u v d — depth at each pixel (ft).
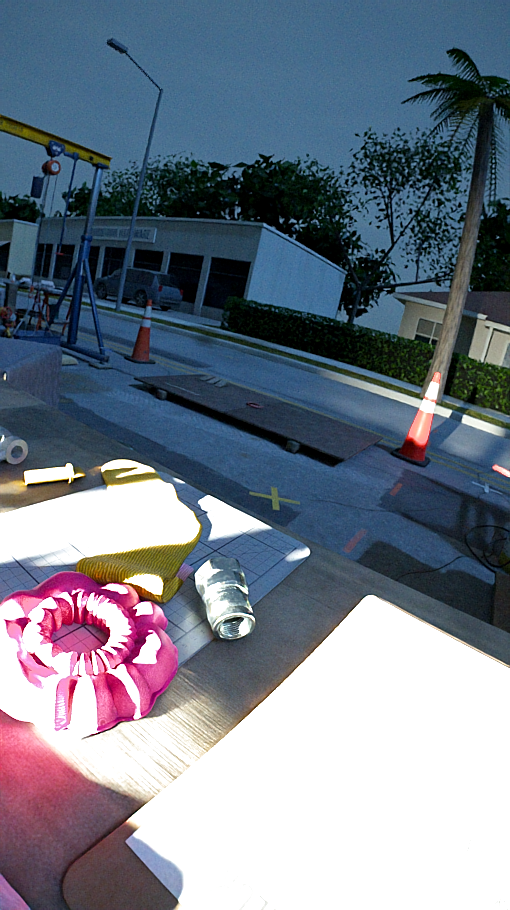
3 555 0.983
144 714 0.664
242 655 0.877
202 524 1.375
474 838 0.505
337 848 0.487
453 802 0.569
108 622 0.800
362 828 0.521
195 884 0.416
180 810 0.514
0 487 1.302
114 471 1.598
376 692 0.811
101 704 0.614
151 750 0.614
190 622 0.933
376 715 0.750
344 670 0.863
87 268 16.494
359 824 0.527
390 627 1.033
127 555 1.095
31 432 1.800
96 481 1.511
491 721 0.752
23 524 1.132
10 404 2.087
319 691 0.795
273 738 0.670
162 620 0.868
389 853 0.483
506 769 0.635
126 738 0.625
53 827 0.454
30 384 5.257
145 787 0.548
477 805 0.563
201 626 0.928
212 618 0.878
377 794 0.581
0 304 11.448
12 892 0.343
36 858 0.408
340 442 12.136
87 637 0.814
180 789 0.549
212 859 0.452
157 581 0.929
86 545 1.120
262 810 0.535
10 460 1.456
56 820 0.464
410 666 0.900
